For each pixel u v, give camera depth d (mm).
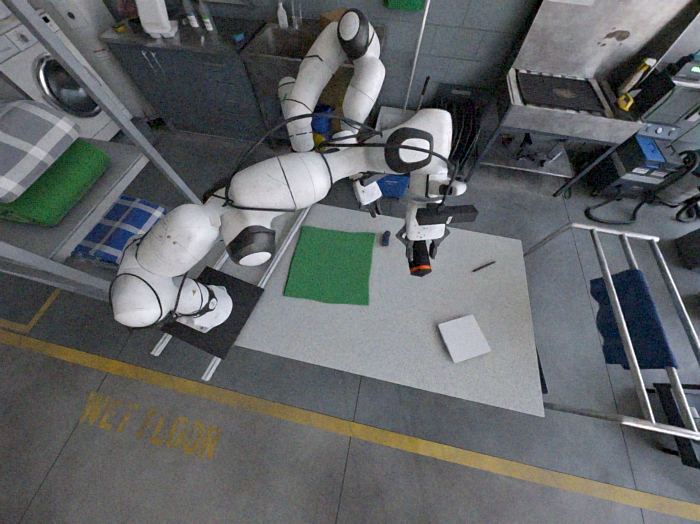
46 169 599
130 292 510
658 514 1292
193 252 466
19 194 558
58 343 1660
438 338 872
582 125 1718
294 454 1400
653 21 1555
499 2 1652
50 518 1252
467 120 2203
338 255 1019
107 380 1561
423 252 645
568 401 1543
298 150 1068
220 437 1432
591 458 1407
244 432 1445
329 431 1454
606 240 2124
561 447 1430
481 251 1042
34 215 597
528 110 1708
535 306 1835
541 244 999
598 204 2246
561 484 1350
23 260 540
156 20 1751
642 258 2044
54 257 610
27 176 560
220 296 841
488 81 2086
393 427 1468
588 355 1675
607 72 1839
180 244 442
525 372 823
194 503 1294
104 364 1604
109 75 2244
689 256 2001
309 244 1042
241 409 1500
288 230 1078
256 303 895
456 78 2118
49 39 510
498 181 2435
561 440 1446
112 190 715
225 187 487
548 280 1936
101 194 701
